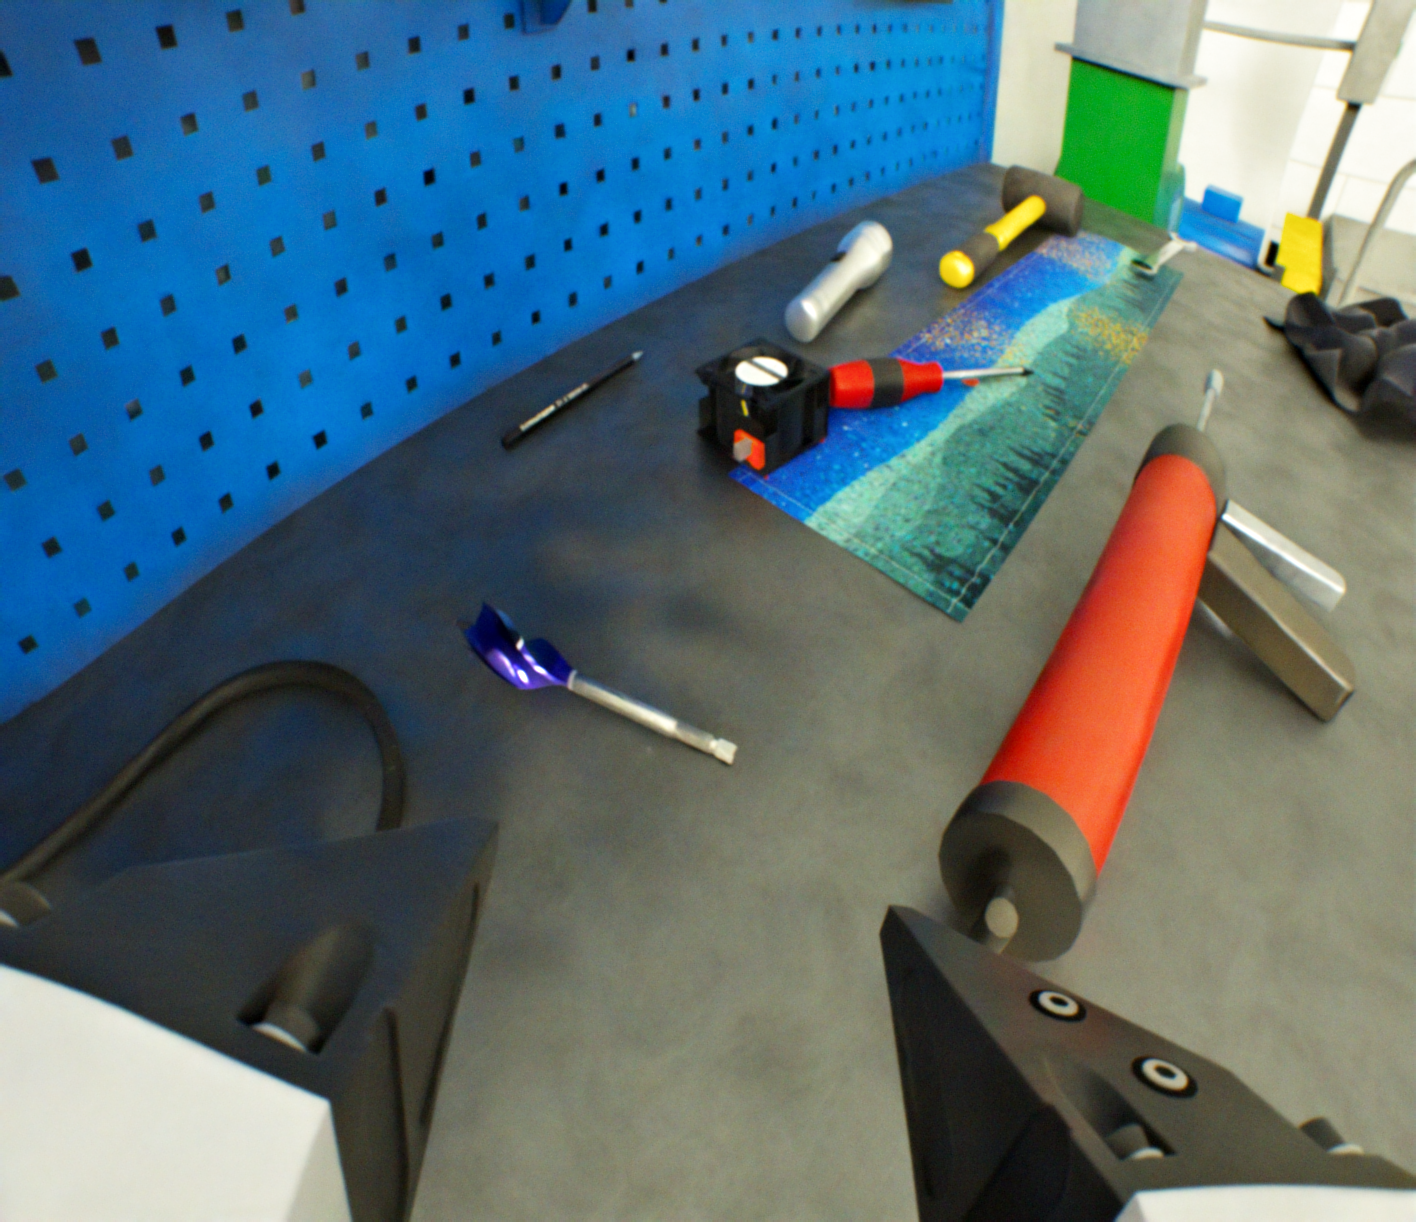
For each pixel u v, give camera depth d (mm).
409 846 86
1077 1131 55
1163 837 278
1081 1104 63
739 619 375
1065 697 260
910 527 421
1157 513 333
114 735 320
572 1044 237
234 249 355
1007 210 835
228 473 402
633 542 417
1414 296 1313
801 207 755
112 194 289
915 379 499
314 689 346
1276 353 629
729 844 291
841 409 510
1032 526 423
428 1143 210
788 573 398
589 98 509
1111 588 301
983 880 244
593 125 523
